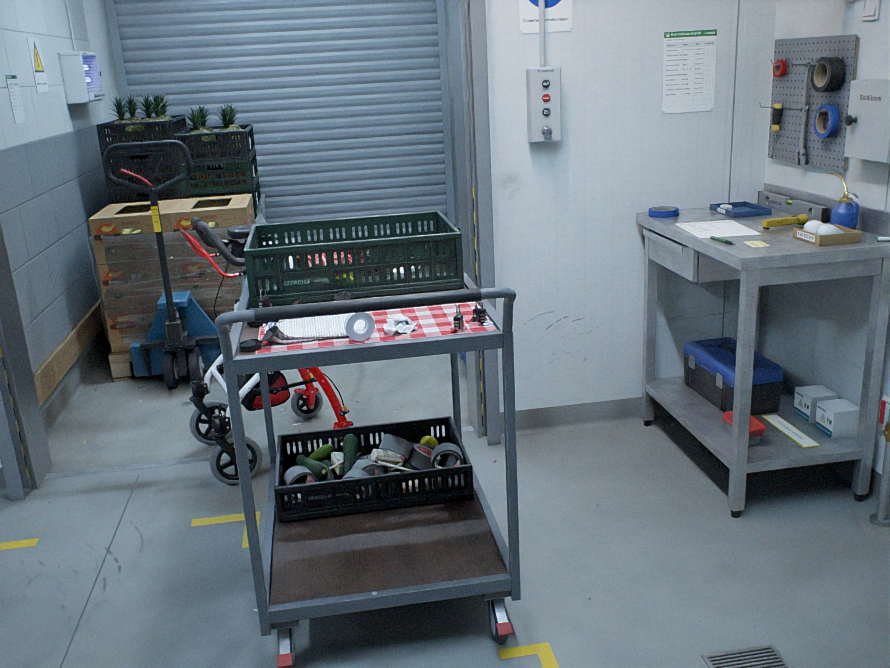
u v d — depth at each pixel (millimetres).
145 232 4336
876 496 2908
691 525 2827
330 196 5791
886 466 2717
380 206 5863
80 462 3554
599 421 3634
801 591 2455
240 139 4807
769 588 2477
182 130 5074
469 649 2291
